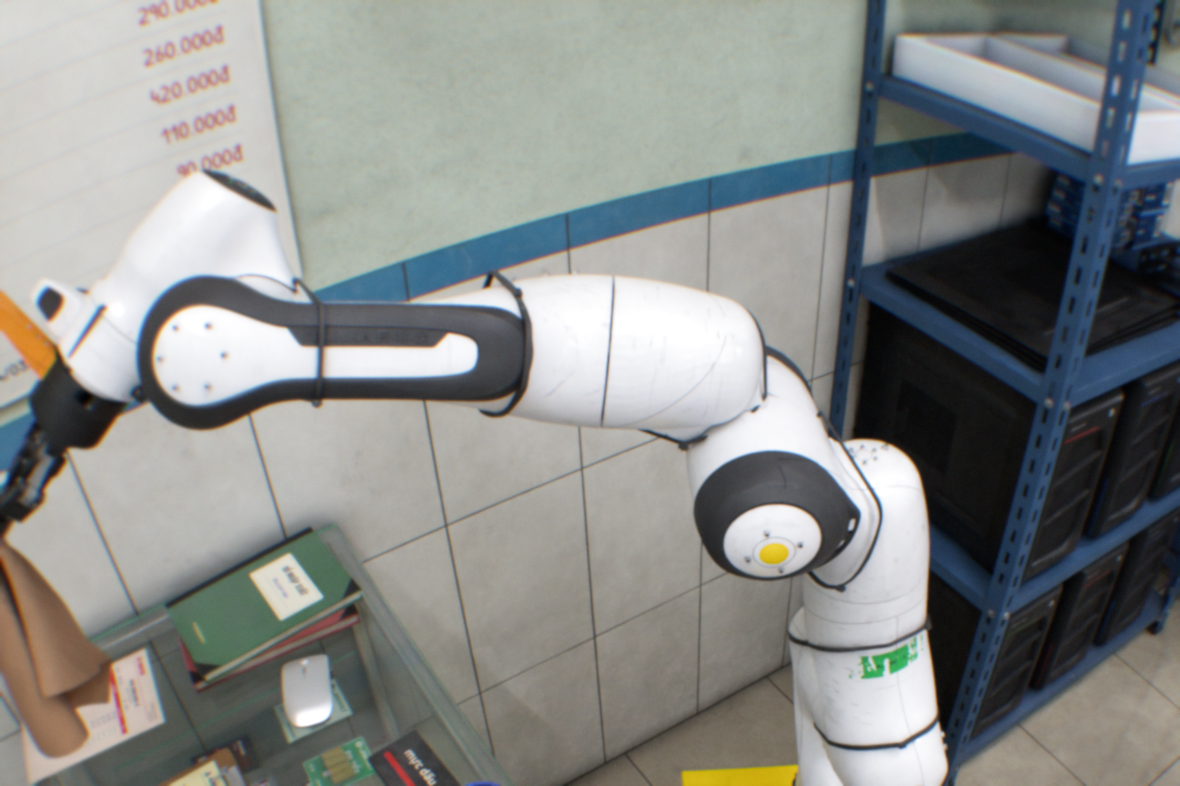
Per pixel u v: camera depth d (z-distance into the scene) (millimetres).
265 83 942
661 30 1209
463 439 1476
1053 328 1571
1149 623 2453
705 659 2227
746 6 1252
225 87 915
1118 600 2229
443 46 1055
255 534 1344
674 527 1894
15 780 1291
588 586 1851
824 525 697
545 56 1144
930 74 1391
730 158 1426
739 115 1381
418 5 998
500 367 607
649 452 1732
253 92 940
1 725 1225
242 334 548
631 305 648
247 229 610
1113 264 1746
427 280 1268
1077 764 2243
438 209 1207
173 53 848
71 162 853
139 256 588
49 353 610
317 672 1182
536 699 1960
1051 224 1866
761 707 2358
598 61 1191
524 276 1357
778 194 1527
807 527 692
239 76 916
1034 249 1792
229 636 1208
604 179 1327
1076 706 2365
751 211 1519
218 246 603
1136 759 2250
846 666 884
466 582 1660
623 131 1290
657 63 1243
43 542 1124
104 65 805
